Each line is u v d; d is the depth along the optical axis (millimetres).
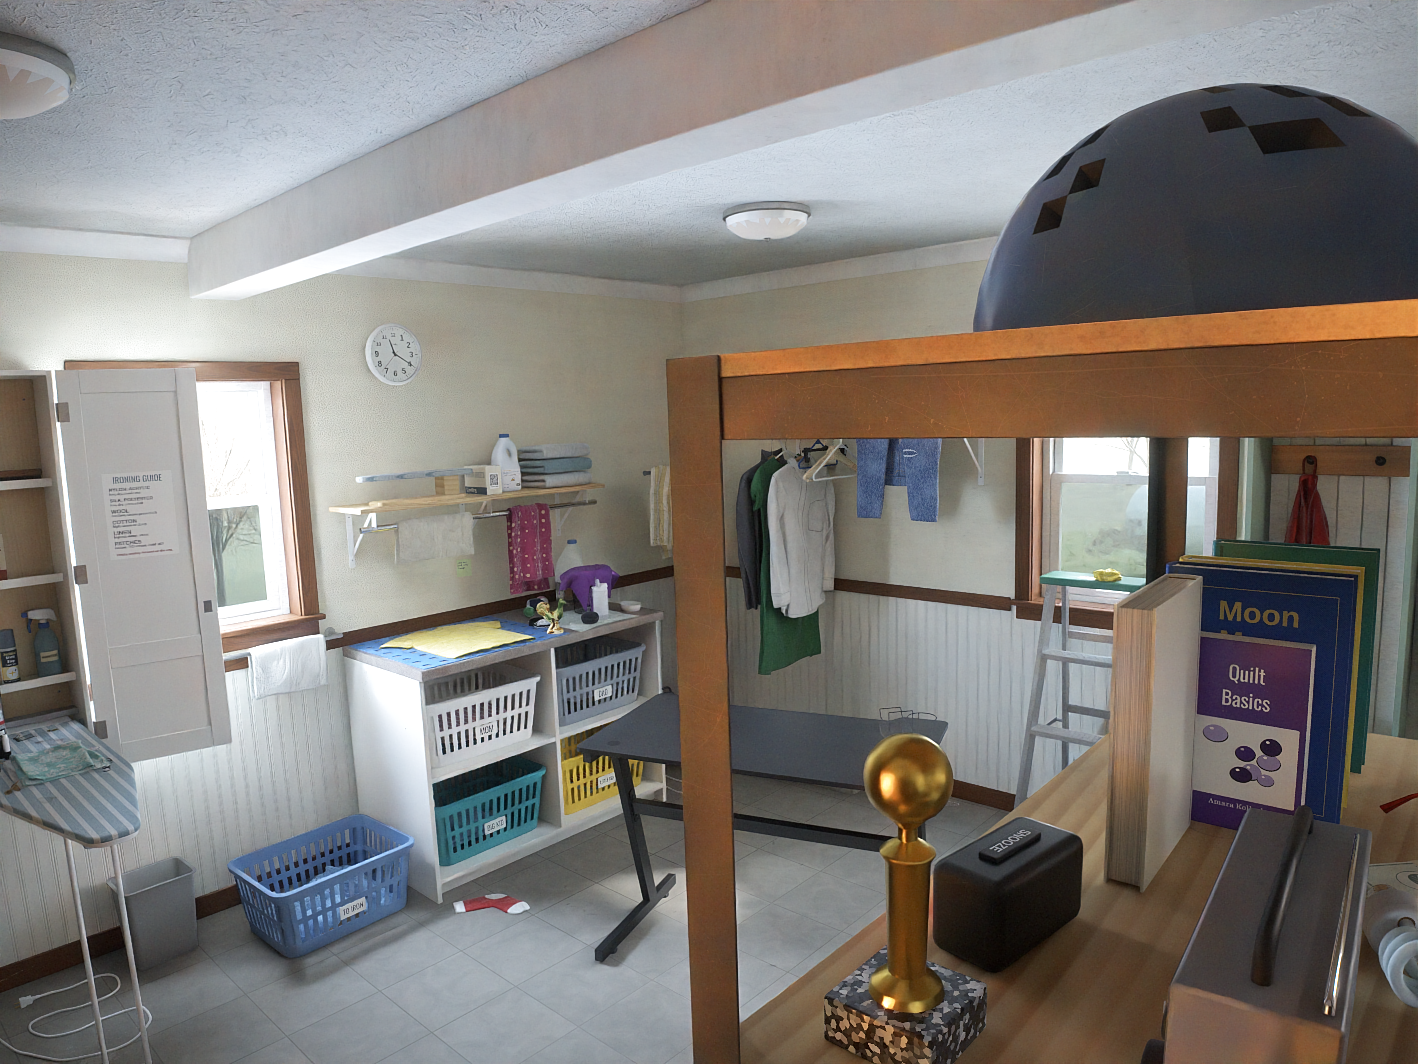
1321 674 796
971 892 633
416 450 3868
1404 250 387
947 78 1320
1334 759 795
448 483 3755
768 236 3102
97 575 2809
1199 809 846
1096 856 793
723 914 531
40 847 2917
